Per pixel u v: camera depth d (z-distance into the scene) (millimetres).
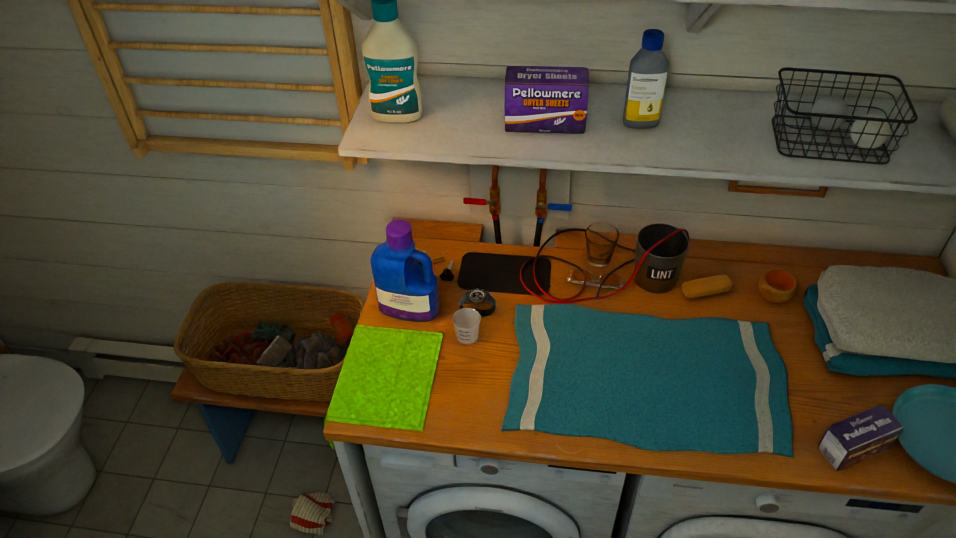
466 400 1604
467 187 1933
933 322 1556
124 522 2380
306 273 2270
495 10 1573
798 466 1463
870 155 1430
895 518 1534
